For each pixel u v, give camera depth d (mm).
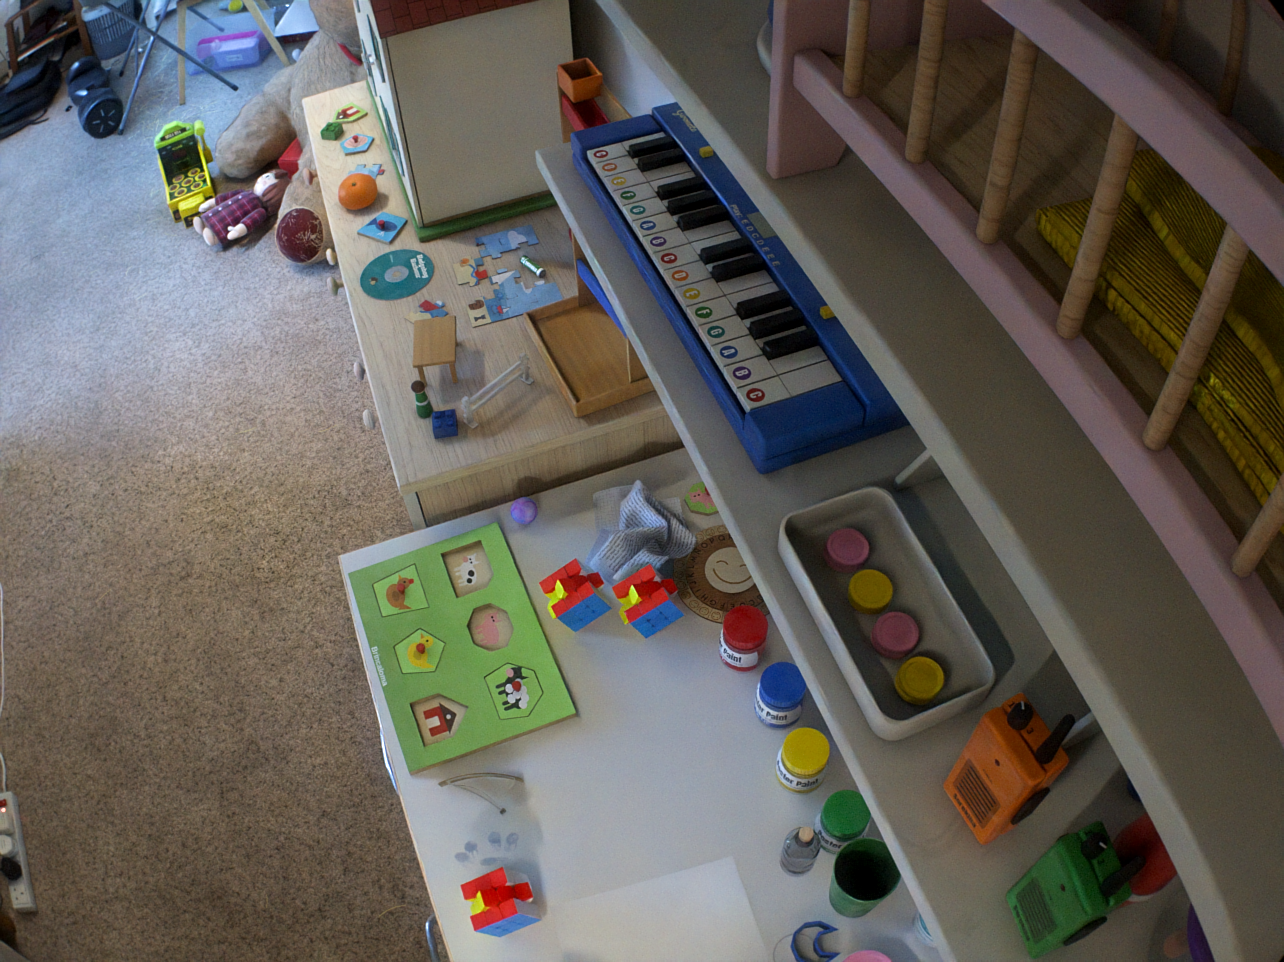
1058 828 603
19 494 2426
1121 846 523
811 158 505
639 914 1104
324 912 1798
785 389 779
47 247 3063
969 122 425
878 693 666
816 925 1080
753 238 869
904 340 441
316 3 2302
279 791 1948
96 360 2704
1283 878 283
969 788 588
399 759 1226
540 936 1092
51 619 2195
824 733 1226
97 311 2832
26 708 2051
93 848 1857
